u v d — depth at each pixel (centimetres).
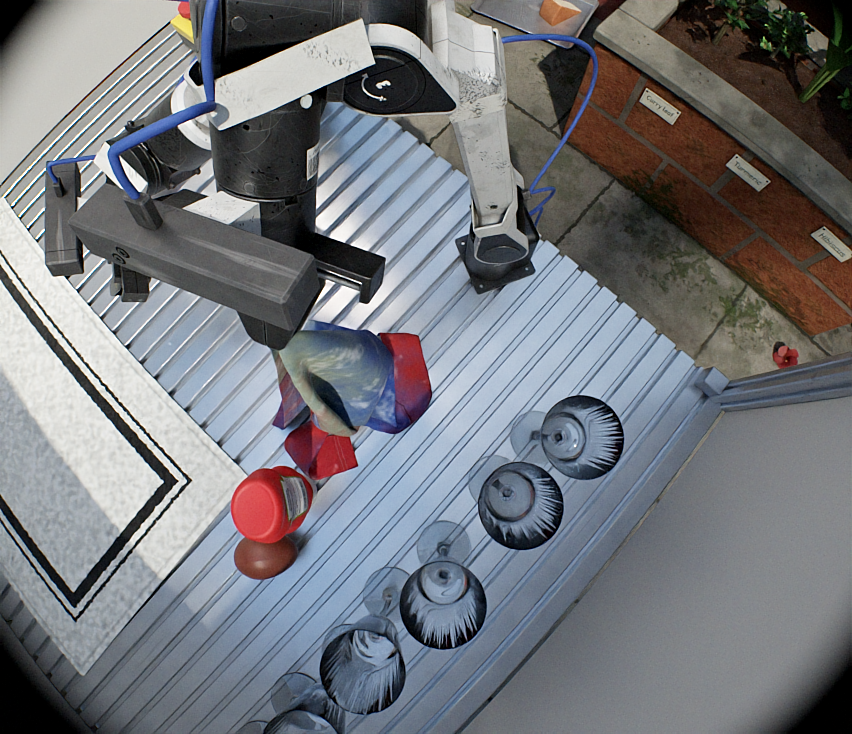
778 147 107.7
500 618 55.5
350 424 57.6
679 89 113.0
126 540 58.1
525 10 178.1
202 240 20.5
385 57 24.2
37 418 61.8
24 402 62.4
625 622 44.1
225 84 19.0
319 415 48.4
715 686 28.5
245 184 23.0
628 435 59.6
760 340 147.9
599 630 46.8
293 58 19.4
